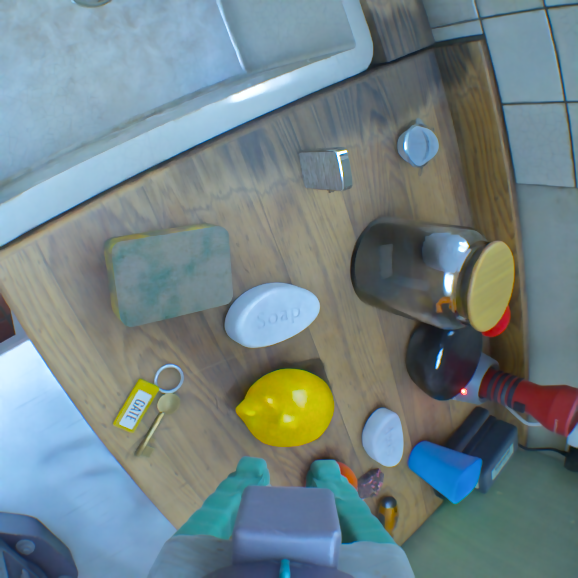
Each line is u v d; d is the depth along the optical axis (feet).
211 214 1.290
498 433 2.115
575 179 1.537
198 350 1.317
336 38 1.628
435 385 1.697
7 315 3.607
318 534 0.368
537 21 1.352
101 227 1.124
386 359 1.794
